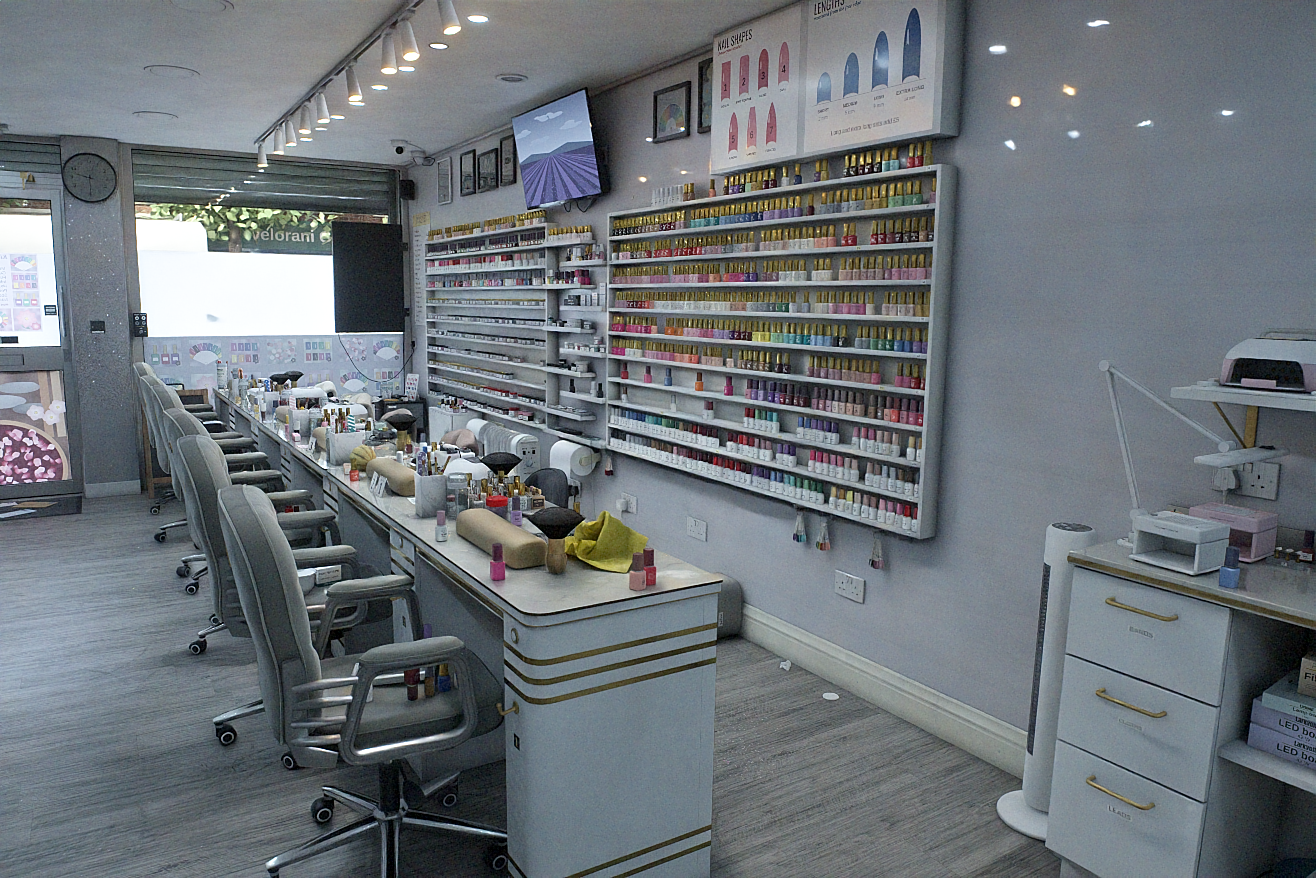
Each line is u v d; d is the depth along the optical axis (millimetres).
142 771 2632
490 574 2035
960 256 2756
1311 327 1960
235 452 5265
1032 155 2520
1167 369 2243
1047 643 2354
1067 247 2451
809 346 3256
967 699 2851
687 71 3892
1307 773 1704
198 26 3488
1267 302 2033
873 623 3183
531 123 4835
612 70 4154
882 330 2974
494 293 5864
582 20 3409
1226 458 1791
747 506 3754
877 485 3038
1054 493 2540
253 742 2829
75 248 5951
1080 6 2360
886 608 3125
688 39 3641
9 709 2999
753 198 3563
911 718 3034
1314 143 1925
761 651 3659
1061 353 2491
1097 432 2416
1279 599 1698
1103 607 1982
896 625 3090
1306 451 1986
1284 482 2030
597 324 4732
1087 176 2385
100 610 3984
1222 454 1840
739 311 3587
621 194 4433
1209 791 1822
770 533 3638
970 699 2841
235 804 2474
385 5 3244
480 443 6167
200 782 2582
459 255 6160
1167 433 2254
